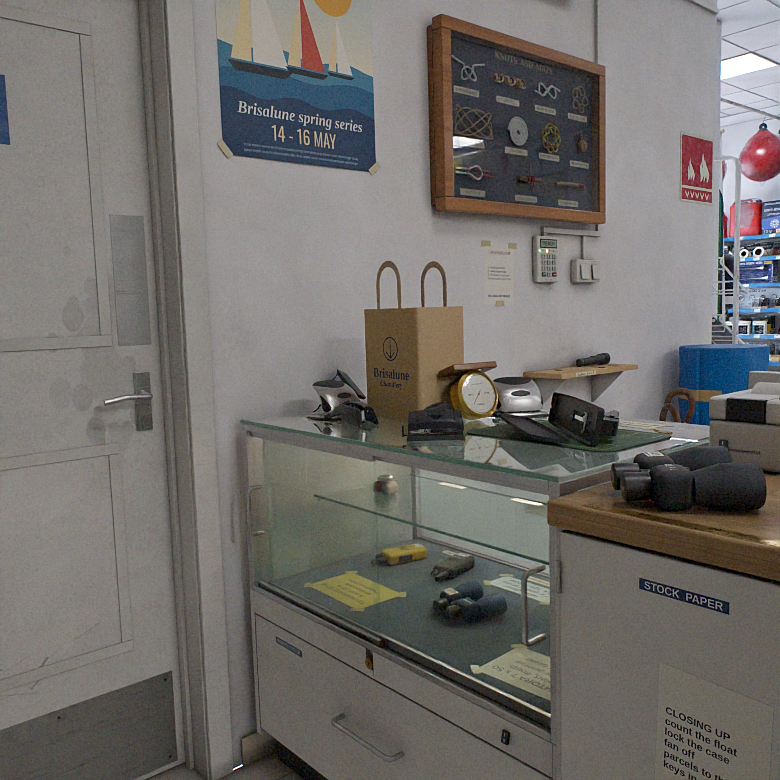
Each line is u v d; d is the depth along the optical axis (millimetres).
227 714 1983
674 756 1018
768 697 913
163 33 1779
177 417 1912
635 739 1063
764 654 912
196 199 1841
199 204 1847
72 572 1820
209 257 1887
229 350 1939
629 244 3098
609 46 2927
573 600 1124
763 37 6161
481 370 1798
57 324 1764
